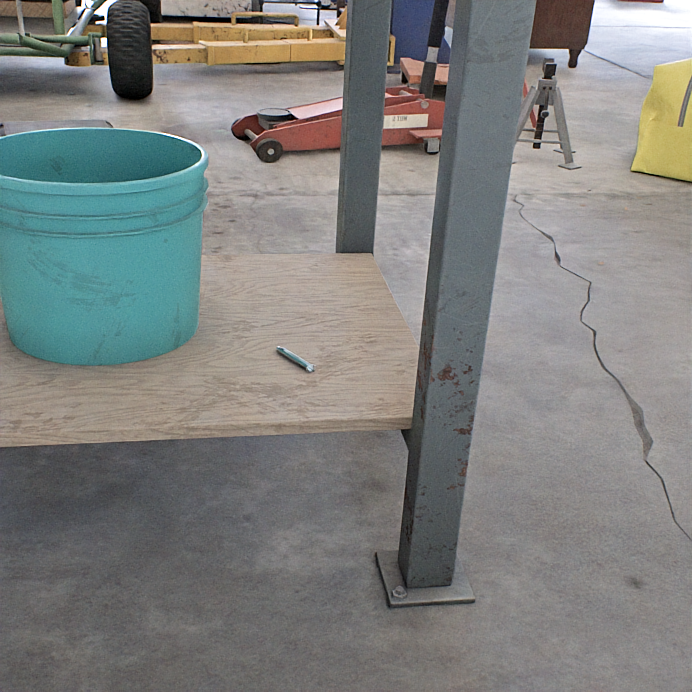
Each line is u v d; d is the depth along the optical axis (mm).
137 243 994
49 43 3098
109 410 971
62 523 1126
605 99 3566
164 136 1130
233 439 1307
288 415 977
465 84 759
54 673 920
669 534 1157
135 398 995
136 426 945
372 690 915
